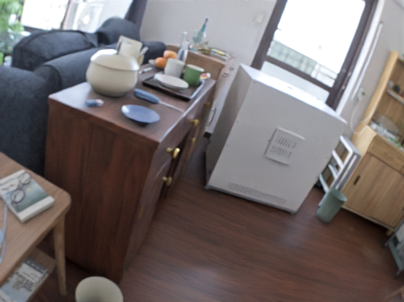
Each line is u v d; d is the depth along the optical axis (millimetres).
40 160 832
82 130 632
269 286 1238
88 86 741
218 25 2077
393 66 1699
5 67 718
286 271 1368
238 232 1538
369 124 2021
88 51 961
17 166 629
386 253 1855
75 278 927
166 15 2115
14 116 707
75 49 1019
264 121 1553
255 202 1877
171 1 2048
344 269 1518
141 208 716
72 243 837
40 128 762
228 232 1510
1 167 596
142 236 1027
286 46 3475
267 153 1627
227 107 1904
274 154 1629
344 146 2281
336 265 1533
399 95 1907
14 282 607
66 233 821
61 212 574
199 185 1822
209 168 1875
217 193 1814
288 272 1365
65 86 772
